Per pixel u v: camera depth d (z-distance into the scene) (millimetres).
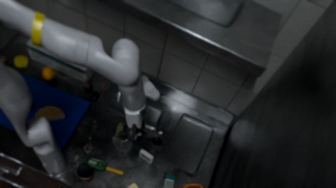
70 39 490
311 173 455
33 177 1283
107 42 1193
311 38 745
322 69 589
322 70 586
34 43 498
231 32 730
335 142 425
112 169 1123
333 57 561
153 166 1187
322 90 546
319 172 433
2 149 1082
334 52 566
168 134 1262
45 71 1188
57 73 1265
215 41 704
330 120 468
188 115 1300
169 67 1185
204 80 1173
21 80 596
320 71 594
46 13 1177
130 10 708
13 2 457
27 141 795
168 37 1044
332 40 602
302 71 704
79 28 1182
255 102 1064
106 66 534
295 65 780
